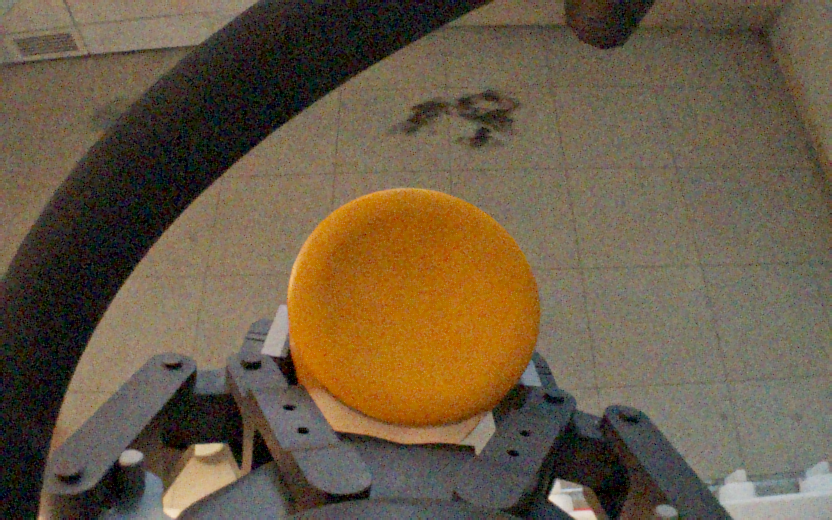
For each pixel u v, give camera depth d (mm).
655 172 1811
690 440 1435
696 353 1539
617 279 1647
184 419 163
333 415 168
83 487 116
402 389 154
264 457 152
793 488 1364
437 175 1826
